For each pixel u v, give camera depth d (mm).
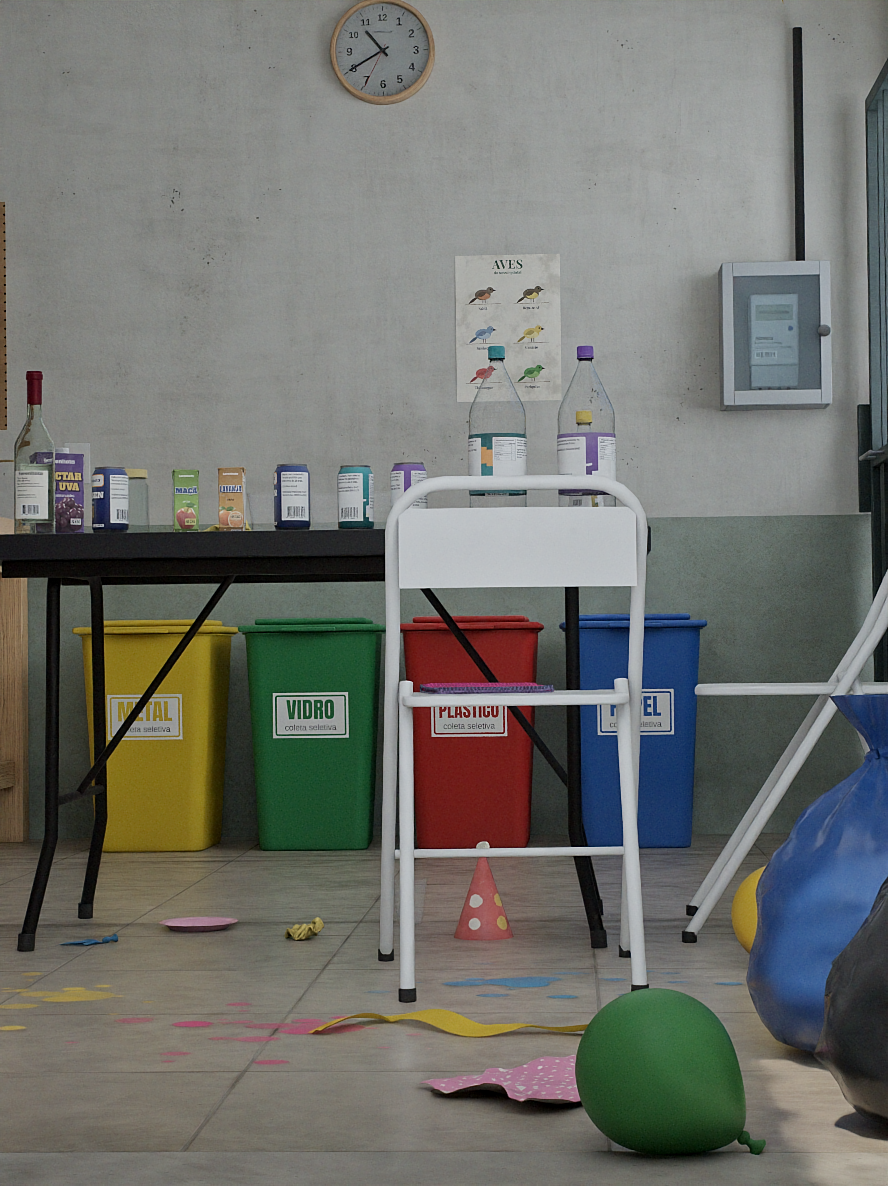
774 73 6412
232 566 4000
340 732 5945
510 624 5886
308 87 6484
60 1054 2957
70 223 6512
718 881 4002
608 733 5902
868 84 6396
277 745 5950
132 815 5970
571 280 6428
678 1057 2264
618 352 6415
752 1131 2436
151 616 6469
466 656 5910
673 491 6396
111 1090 2707
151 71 6510
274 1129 2473
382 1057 2903
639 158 6426
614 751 5904
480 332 6436
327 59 6483
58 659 4061
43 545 3961
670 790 5902
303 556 3973
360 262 6463
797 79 6363
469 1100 2619
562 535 3394
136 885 5116
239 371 6474
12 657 6362
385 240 6460
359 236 6465
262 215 6482
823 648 6362
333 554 3933
